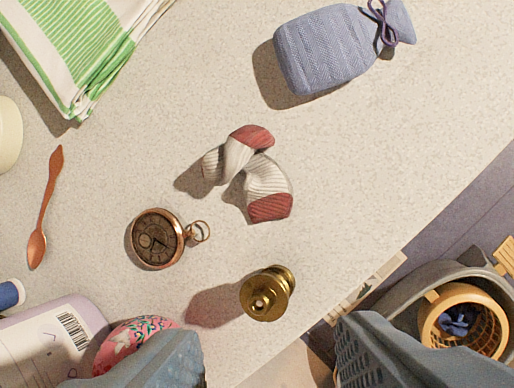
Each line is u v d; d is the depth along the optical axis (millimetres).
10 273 331
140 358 66
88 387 52
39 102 304
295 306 250
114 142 282
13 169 319
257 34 244
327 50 210
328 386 926
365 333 73
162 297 280
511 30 198
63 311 266
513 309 700
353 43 206
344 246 238
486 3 201
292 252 248
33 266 309
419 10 213
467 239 934
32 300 324
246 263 258
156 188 274
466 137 212
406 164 224
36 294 321
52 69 270
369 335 71
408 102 220
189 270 271
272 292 210
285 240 249
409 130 222
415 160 222
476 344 777
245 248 257
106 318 298
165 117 268
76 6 272
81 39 268
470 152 212
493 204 908
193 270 270
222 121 256
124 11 257
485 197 913
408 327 988
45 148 305
